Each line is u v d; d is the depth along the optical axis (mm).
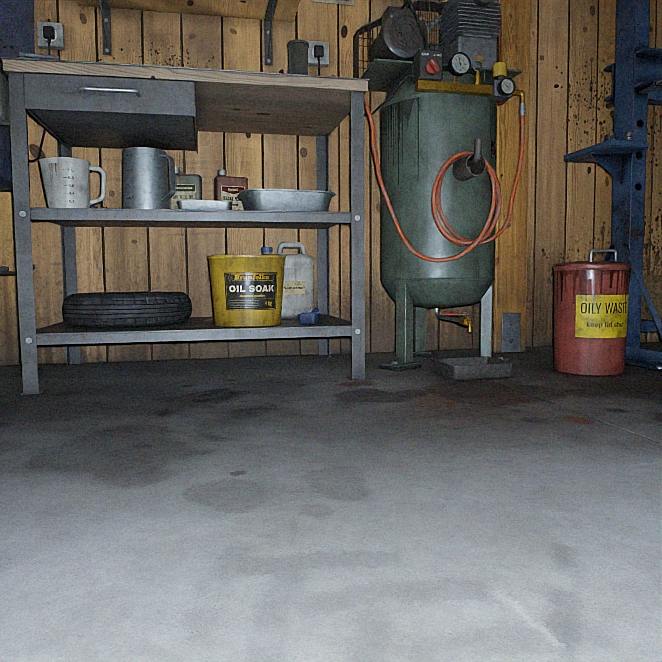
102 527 722
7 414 1329
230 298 1700
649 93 2137
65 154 2028
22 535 699
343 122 2274
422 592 569
